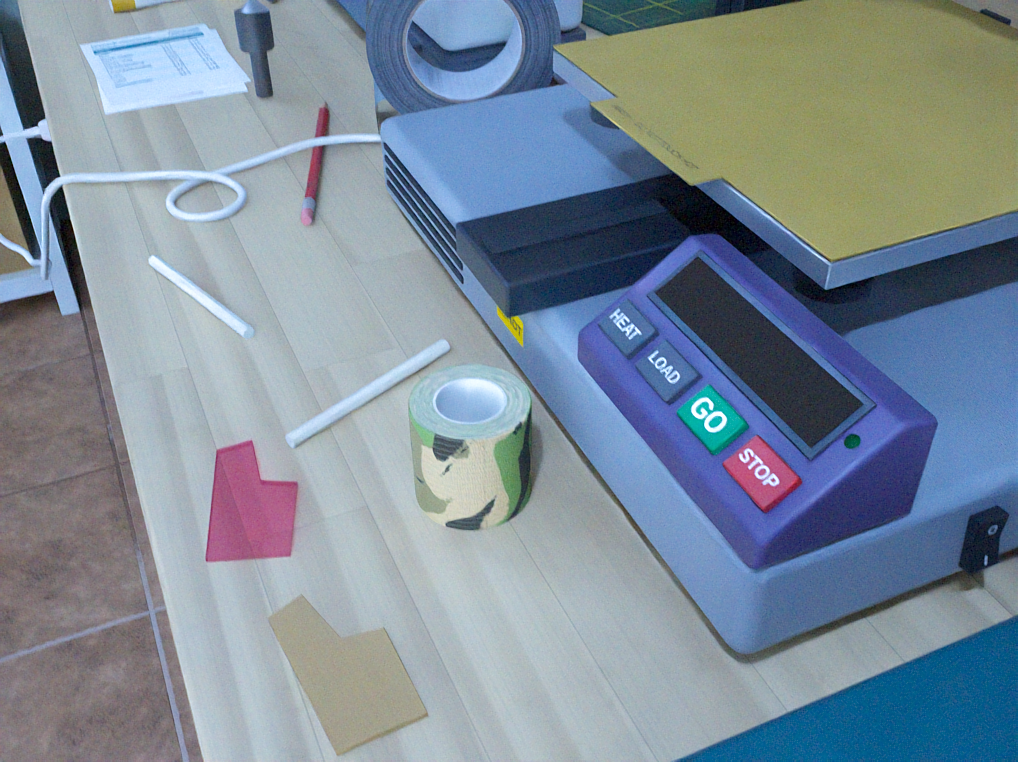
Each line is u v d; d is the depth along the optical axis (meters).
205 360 0.547
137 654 1.446
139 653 1.447
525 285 0.456
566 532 0.449
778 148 0.466
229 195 0.685
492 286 0.468
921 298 0.472
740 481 0.352
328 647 0.400
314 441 0.496
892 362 0.436
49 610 1.507
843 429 0.344
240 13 0.760
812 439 0.348
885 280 0.484
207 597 0.423
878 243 0.402
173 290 0.598
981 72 0.529
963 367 0.433
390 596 0.423
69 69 0.854
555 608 0.417
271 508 0.462
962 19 0.587
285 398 0.521
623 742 0.370
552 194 0.552
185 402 0.520
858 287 0.426
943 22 0.583
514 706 0.382
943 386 0.423
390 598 0.422
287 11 0.954
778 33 0.574
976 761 0.241
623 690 0.387
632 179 0.564
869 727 0.248
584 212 0.500
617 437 0.423
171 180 0.702
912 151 0.462
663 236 0.482
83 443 1.788
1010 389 0.421
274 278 0.607
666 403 0.390
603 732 0.373
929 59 0.543
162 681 1.411
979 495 0.381
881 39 0.565
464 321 0.571
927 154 0.459
